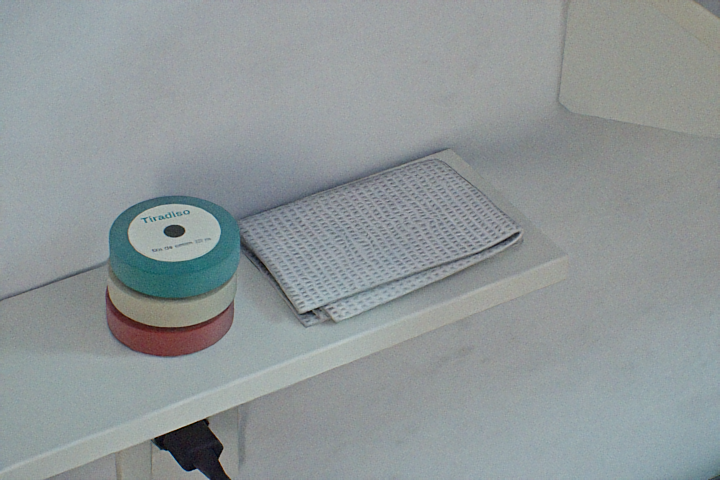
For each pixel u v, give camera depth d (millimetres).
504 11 1210
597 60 1224
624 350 1463
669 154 1369
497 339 1377
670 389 1522
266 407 1287
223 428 1261
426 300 1128
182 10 1079
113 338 1093
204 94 1119
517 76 1247
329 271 1129
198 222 1082
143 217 1084
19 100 1054
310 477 1349
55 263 1127
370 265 1134
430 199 1185
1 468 1013
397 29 1171
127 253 1061
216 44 1105
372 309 1120
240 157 1159
